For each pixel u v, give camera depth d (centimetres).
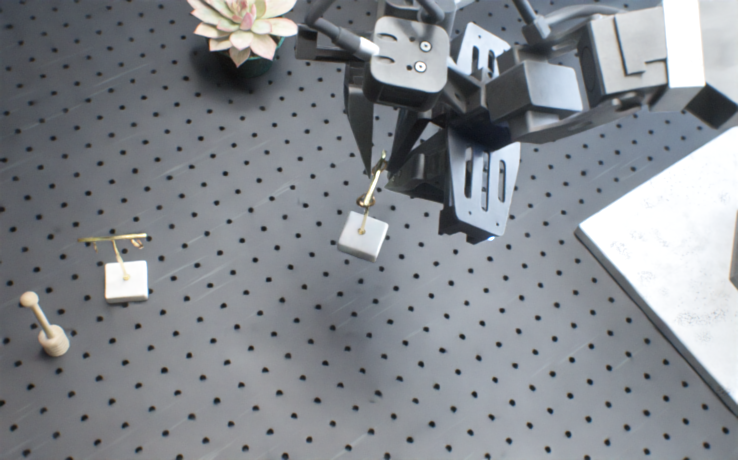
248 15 87.2
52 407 75.8
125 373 77.7
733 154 93.9
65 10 96.3
